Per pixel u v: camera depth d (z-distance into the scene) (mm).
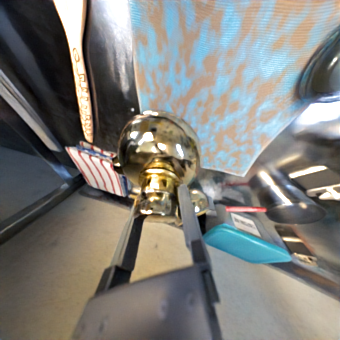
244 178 248
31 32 181
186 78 159
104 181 335
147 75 168
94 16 150
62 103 240
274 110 161
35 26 175
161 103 187
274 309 323
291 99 152
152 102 190
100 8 145
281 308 330
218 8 122
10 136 420
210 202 297
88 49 171
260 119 171
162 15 133
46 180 418
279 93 150
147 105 195
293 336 303
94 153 279
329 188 181
